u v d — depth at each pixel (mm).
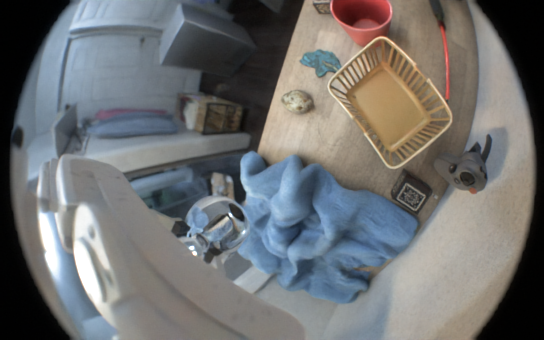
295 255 339
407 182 216
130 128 893
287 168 322
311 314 347
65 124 431
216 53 1225
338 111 301
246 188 387
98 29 454
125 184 98
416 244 222
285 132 382
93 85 845
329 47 272
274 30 1246
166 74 1586
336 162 326
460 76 122
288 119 370
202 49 1097
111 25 519
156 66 1423
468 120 137
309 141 352
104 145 717
